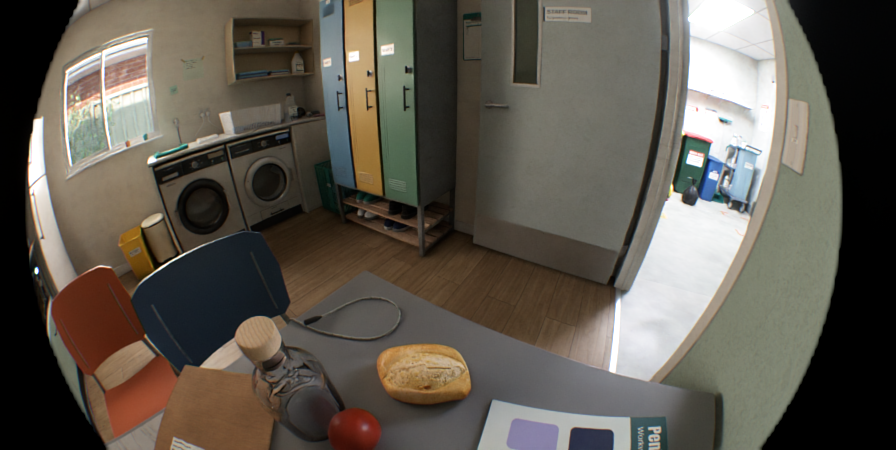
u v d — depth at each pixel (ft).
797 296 0.308
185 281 1.432
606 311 4.146
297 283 5.039
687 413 0.627
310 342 1.241
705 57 7.531
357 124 5.565
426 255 6.061
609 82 3.552
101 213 3.512
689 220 7.109
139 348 2.559
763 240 0.729
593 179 4.307
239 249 1.803
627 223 4.156
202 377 0.871
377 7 4.170
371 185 6.014
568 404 0.893
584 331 3.815
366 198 6.932
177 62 4.699
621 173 3.962
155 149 4.876
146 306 1.096
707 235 6.085
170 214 4.484
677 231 6.503
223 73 6.101
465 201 6.641
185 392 0.750
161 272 1.260
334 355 1.182
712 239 5.833
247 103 7.131
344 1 4.506
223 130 6.679
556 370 1.072
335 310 1.463
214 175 5.375
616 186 4.088
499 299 4.712
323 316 1.402
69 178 2.265
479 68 5.173
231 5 5.382
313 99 8.666
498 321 4.224
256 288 1.929
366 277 1.772
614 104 3.640
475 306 4.577
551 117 4.371
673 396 0.749
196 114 5.763
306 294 4.762
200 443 0.545
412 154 5.012
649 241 4.020
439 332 1.349
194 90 5.476
